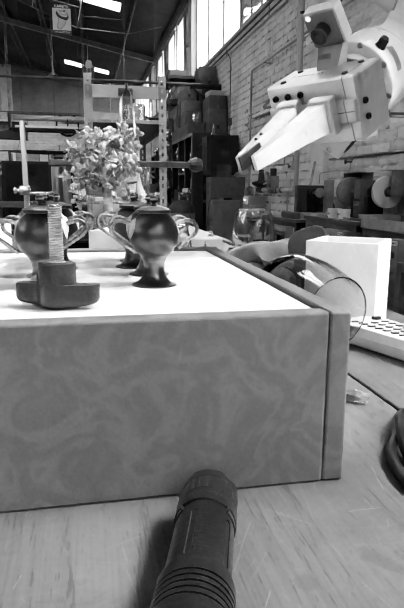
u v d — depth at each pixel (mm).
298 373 303
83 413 283
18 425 278
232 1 8668
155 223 371
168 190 11413
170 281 393
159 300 341
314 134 535
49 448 283
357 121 539
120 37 16601
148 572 243
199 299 345
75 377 279
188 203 7937
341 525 278
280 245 836
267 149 503
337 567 247
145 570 244
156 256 381
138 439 292
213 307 322
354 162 4774
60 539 265
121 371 283
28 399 276
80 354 277
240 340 292
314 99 543
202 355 290
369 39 586
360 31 610
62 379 277
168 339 284
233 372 295
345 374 309
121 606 223
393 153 4089
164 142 2941
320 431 313
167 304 330
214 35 9919
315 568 246
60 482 288
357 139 555
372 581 239
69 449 285
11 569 244
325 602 226
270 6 6718
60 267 306
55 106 24747
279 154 513
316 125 535
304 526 277
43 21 16372
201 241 1109
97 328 276
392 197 3667
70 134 17947
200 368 291
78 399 281
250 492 308
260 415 303
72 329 273
